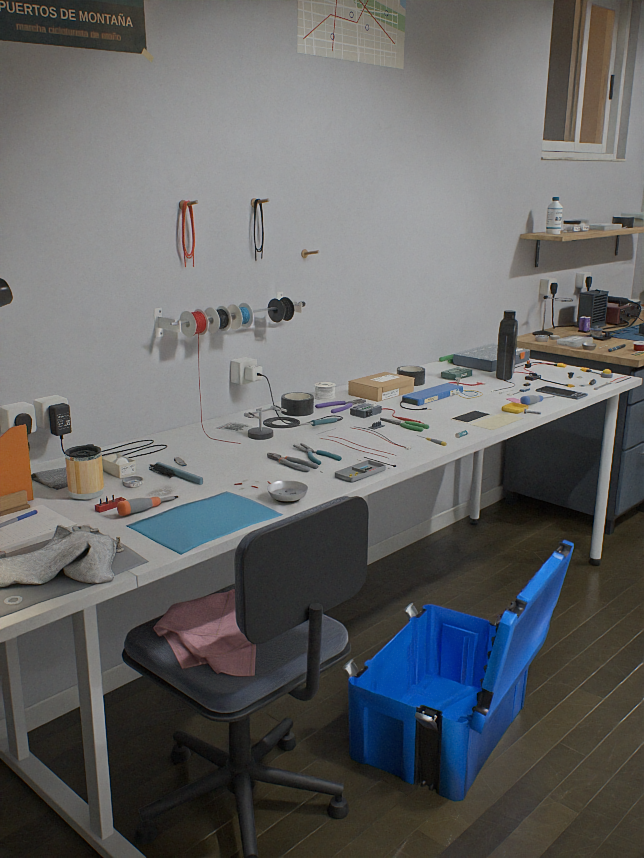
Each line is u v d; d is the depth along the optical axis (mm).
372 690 2262
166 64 2188
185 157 2289
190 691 1721
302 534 1651
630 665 2626
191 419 2493
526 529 3609
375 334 3030
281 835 1946
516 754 2222
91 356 2205
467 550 3405
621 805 2047
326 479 2057
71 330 2147
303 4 2476
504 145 3373
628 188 4240
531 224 3643
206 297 2440
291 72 2497
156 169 2231
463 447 2302
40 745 2240
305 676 1820
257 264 2555
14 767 2121
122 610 2453
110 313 2220
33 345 2080
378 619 2879
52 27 1950
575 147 3881
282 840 1931
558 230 3564
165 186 2262
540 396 2749
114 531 1754
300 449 2258
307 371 2812
